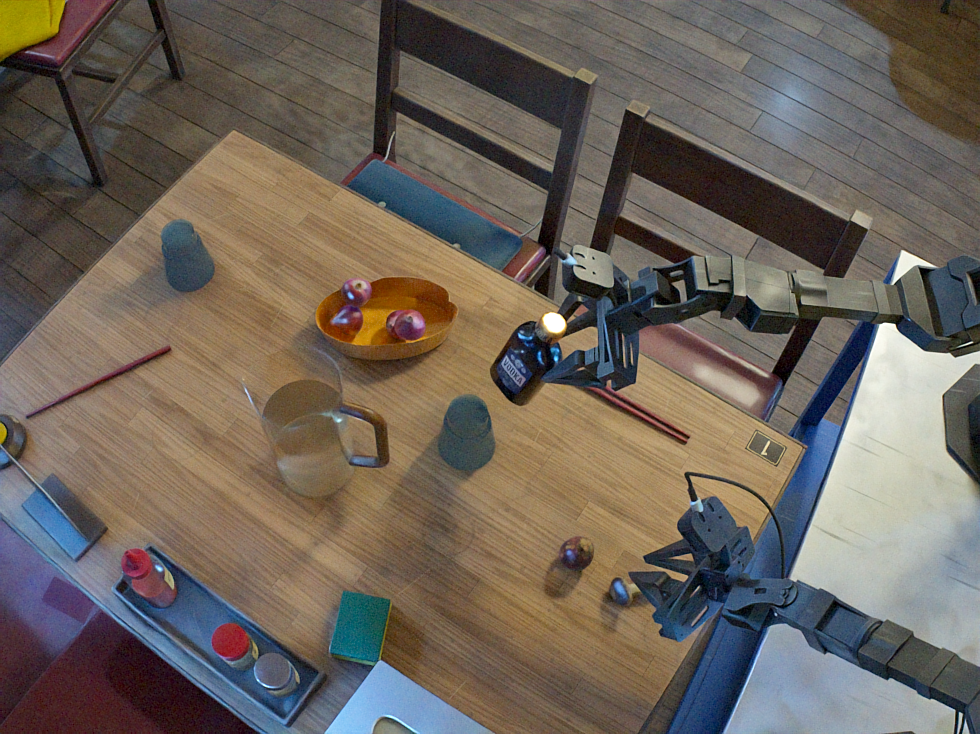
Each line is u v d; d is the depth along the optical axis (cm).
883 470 131.2
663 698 113.3
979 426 130.7
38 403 129.4
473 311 139.5
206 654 113.0
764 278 103.7
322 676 110.4
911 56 276.1
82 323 136.2
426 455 128.3
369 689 106.1
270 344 135.7
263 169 151.3
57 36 203.7
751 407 162.6
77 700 129.7
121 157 242.9
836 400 214.9
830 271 146.6
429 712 105.1
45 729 127.0
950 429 133.7
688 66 266.2
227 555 120.2
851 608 90.0
